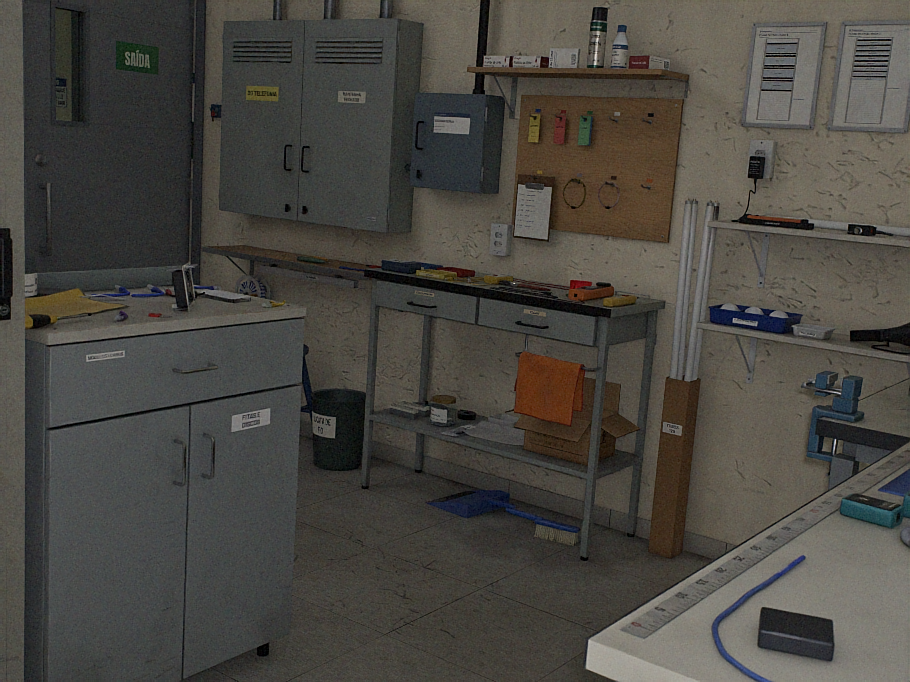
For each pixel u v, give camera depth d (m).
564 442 3.699
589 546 3.617
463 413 4.183
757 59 3.450
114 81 4.712
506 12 4.011
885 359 3.308
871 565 1.271
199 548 2.503
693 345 3.572
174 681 2.509
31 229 4.470
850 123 3.296
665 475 3.668
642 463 3.852
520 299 3.637
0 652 2.129
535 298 3.600
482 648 2.930
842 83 3.299
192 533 2.478
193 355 2.396
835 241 3.364
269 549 2.687
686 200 3.541
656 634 1.043
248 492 2.598
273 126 4.592
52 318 2.169
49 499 2.167
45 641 2.226
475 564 3.517
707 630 1.060
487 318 3.737
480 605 3.204
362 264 4.554
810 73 3.354
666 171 3.666
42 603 2.217
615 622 1.064
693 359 3.583
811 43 3.343
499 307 3.702
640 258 3.776
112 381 2.238
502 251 4.085
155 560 2.405
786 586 1.187
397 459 4.551
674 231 3.688
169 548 2.432
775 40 3.409
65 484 2.189
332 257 4.674
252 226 4.961
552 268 3.999
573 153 3.879
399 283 3.968
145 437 2.328
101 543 2.283
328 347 4.743
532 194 3.970
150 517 2.375
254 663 2.762
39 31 4.368
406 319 4.455
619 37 3.612
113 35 4.673
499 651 2.919
